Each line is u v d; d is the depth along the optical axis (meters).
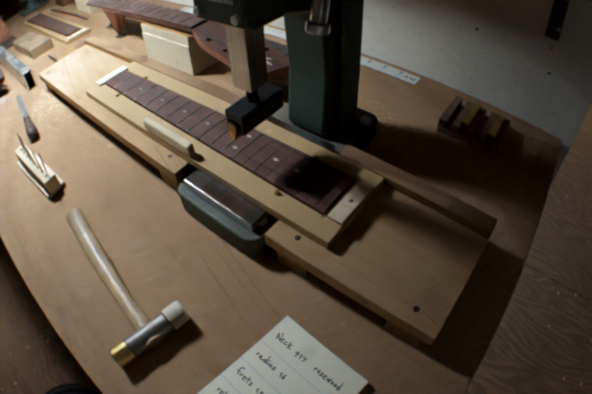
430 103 0.627
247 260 0.436
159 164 0.482
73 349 0.355
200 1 0.314
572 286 1.312
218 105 0.537
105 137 0.595
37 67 0.817
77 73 0.668
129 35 0.871
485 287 0.398
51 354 1.186
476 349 0.350
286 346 0.359
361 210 0.419
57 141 0.598
